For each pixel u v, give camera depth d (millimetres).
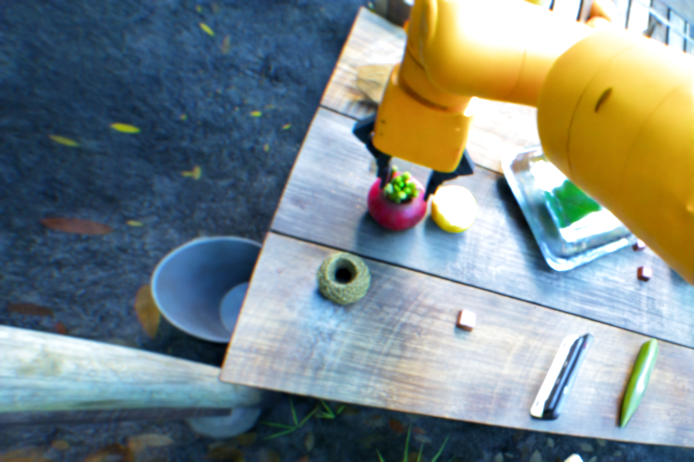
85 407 391
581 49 163
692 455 1879
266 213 1075
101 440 838
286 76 1147
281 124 1124
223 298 988
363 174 528
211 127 1026
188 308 846
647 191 145
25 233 834
